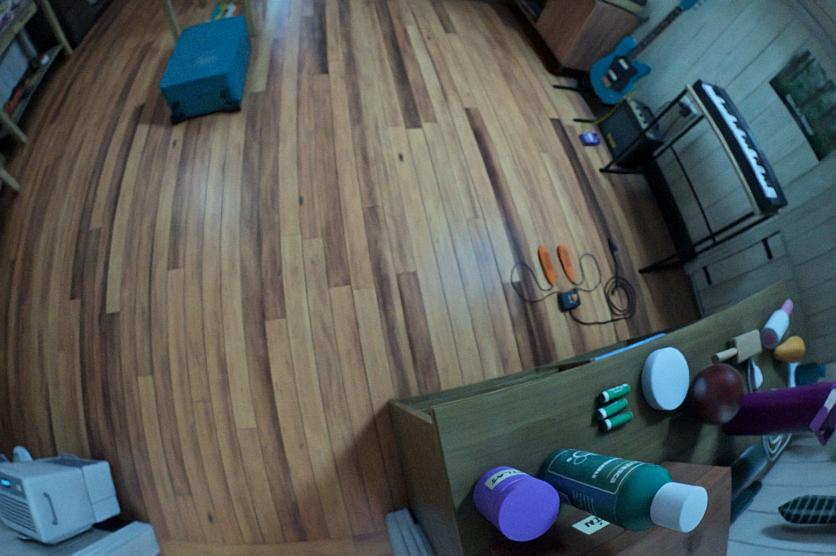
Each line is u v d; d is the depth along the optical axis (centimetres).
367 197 132.5
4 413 67.8
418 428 56.0
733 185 114.9
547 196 148.8
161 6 157.7
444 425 36.0
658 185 161.4
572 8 141.4
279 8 166.1
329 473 99.7
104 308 98.9
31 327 86.0
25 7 55.2
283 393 105.3
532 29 199.8
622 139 156.8
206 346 104.6
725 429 41.2
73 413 82.6
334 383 109.5
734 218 118.0
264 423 100.9
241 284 113.6
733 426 39.5
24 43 86.8
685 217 148.6
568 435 37.8
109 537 57.2
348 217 128.5
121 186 114.5
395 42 167.0
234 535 85.2
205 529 83.4
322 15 167.8
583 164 160.7
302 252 121.3
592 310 135.1
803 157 73.5
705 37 101.0
